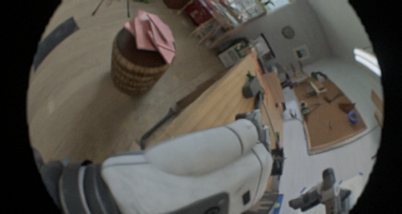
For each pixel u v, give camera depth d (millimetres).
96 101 581
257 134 56
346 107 362
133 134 762
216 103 209
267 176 56
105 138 581
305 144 567
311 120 649
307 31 1071
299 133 685
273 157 351
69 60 352
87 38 484
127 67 475
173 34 1384
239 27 1433
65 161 204
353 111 270
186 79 1346
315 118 624
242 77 353
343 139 280
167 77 1150
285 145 708
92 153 462
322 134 475
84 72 502
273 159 328
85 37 461
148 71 557
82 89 487
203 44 1765
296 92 1082
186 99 1077
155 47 499
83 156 391
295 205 58
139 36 408
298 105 931
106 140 583
